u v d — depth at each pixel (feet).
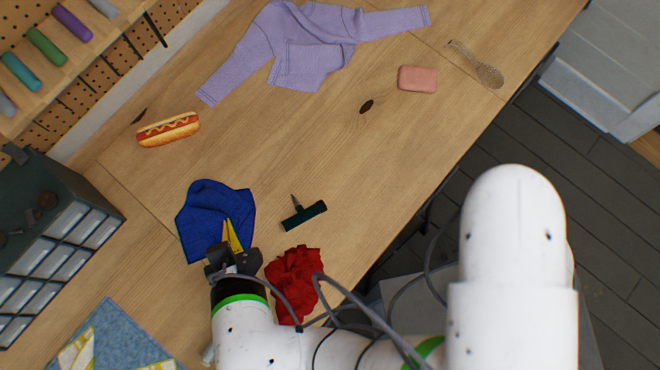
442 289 3.352
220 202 3.497
